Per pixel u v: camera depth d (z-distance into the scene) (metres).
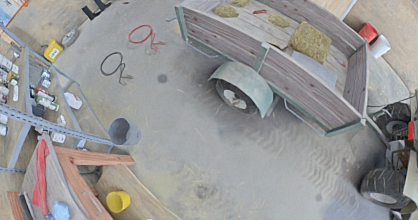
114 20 1.978
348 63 1.036
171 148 1.257
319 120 0.892
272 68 0.870
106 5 2.142
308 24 1.107
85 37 1.920
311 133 1.235
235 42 0.906
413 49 0.862
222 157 1.215
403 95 1.285
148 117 1.362
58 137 0.717
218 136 1.277
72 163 0.503
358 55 0.878
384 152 1.048
